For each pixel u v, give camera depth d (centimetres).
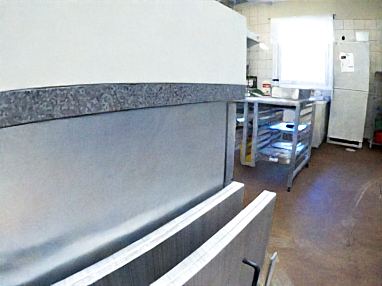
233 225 41.9
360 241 109.4
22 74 20.7
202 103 48.1
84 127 29.0
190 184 49.3
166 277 29.2
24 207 23.7
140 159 37.5
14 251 22.7
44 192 25.7
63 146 27.0
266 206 49.7
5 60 18.9
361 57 279.2
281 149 208.4
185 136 45.5
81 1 23.9
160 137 40.2
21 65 20.4
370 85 325.6
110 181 33.5
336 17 337.7
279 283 89.8
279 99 177.0
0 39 18.0
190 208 50.8
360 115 298.0
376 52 305.8
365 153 282.3
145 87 34.4
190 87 42.5
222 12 46.8
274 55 435.3
